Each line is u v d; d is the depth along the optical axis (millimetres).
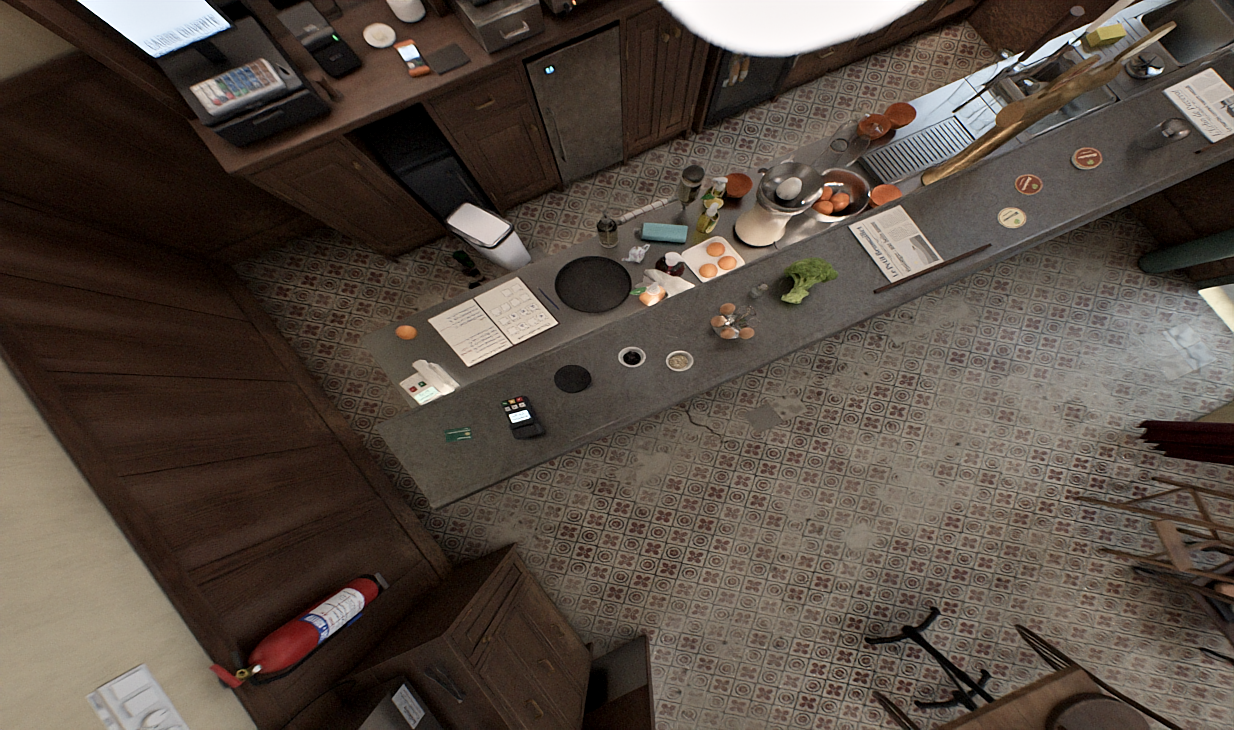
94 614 929
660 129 2041
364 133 1692
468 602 1490
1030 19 2065
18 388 1084
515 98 1485
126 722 861
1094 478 2134
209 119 1172
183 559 1143
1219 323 2181
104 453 1151
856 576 2104
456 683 1245
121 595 988
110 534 1046
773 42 149
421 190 1830
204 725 961
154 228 1790
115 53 1109
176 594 1063
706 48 1647
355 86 1291
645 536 2114
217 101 1148
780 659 2079
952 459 2138
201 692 994
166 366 1482
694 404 2153
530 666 1539
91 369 1261
